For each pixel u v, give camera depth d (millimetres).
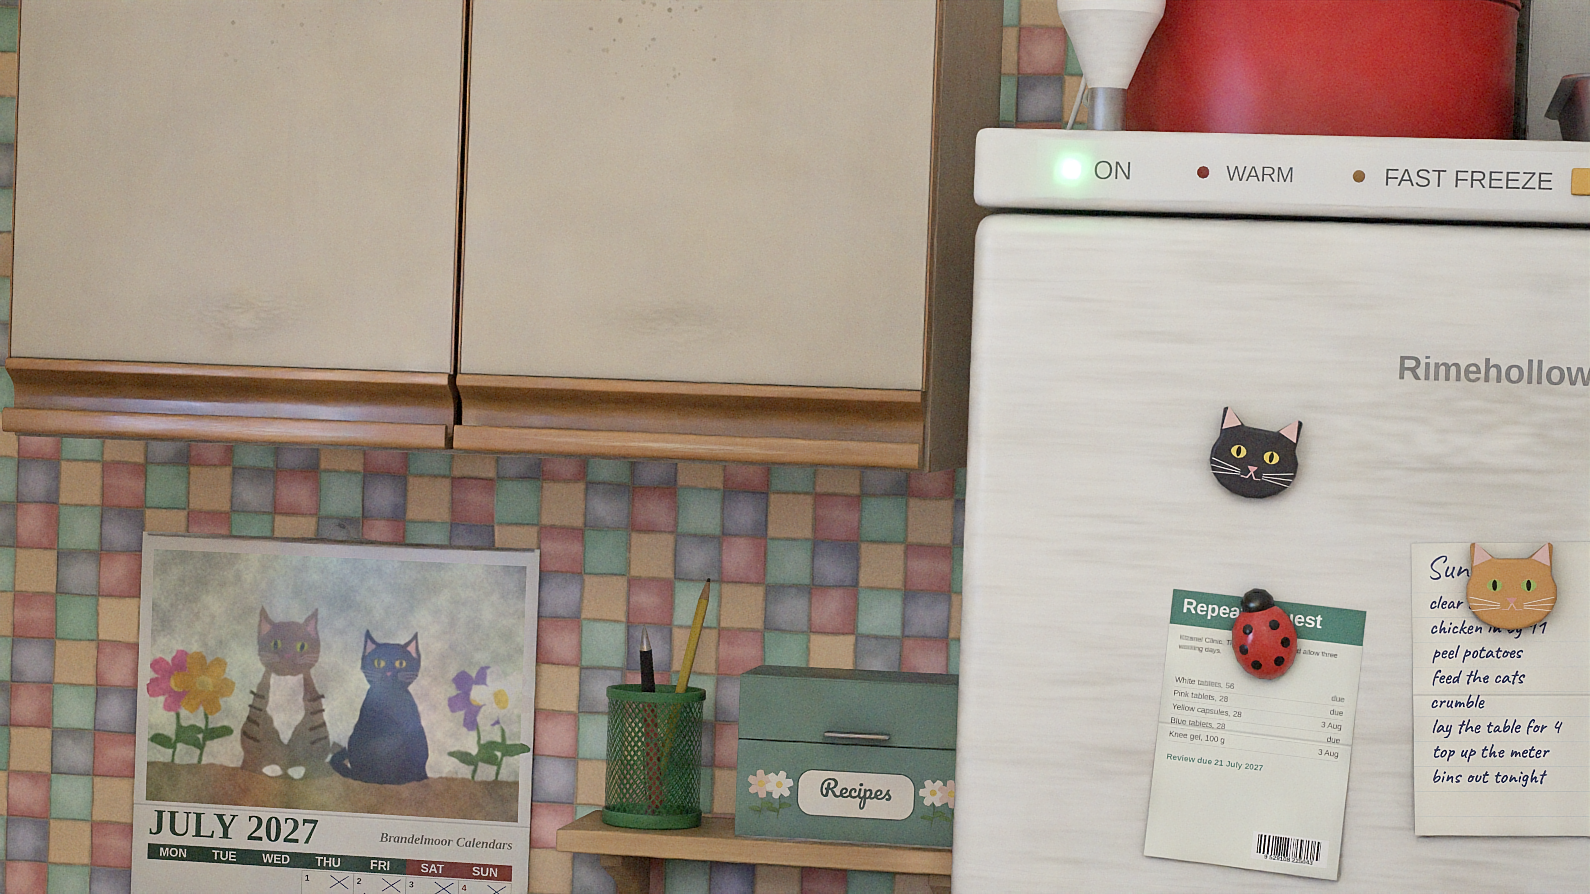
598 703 2509
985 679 1836
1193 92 1898
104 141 2232
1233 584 1812
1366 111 1875
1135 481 1820
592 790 2511
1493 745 1788
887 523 2470
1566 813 1782
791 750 2382
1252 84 1881
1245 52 1883
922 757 2368
